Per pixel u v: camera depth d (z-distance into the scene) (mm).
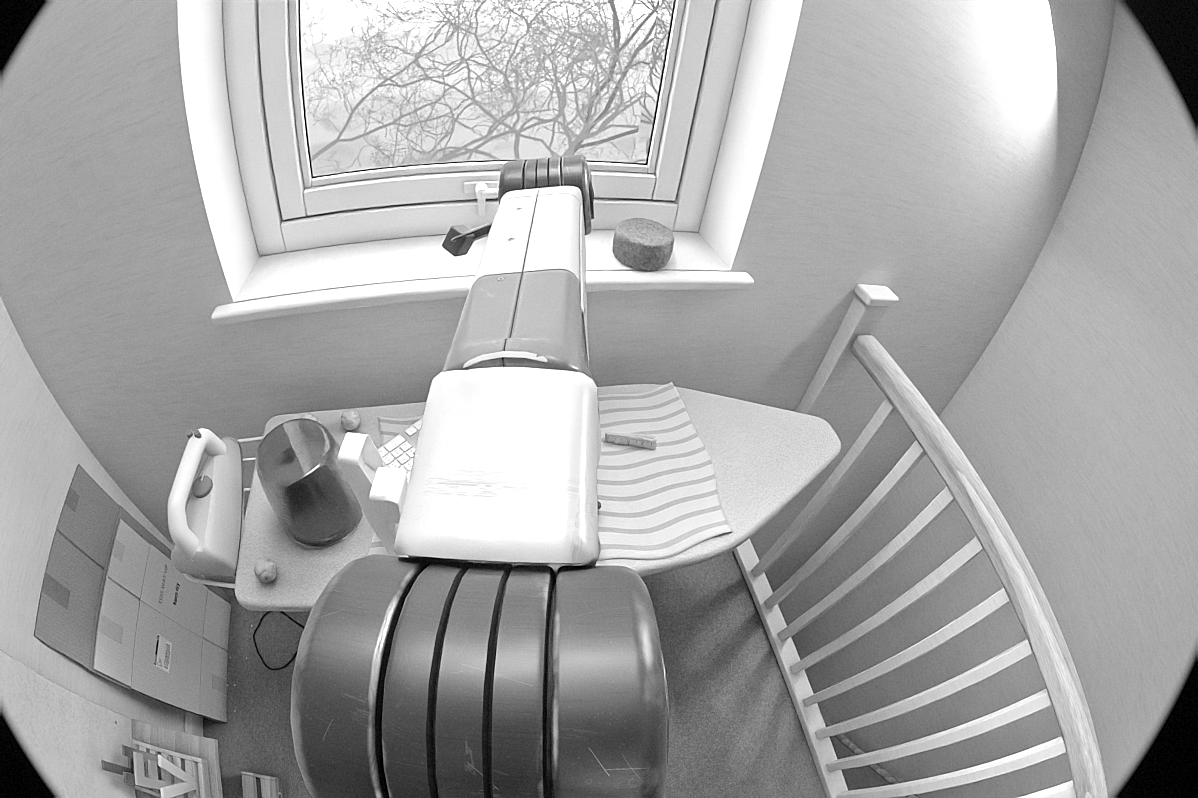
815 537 2162
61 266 445
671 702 1244
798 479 803
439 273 743
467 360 195
